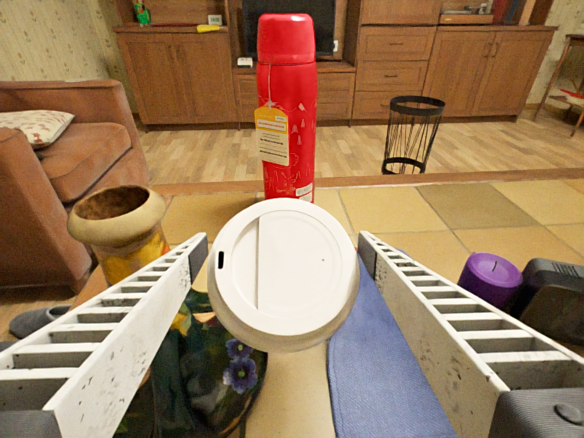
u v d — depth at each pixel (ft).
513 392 0.211
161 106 8.057
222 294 0.492
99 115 4.549
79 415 0.220
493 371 0.244
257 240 0.561
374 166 6.709
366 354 1.008
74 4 7.414
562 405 0.198
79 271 3.440
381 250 0.486
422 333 0.328
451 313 0.331
